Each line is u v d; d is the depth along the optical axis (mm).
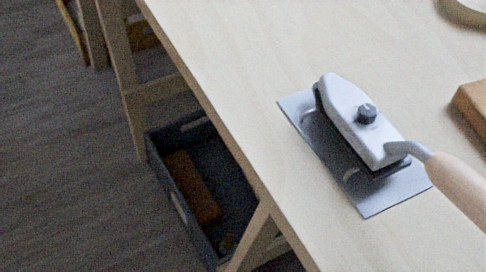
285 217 458
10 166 1416
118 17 1148
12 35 1704
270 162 491
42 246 1286
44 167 1418
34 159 1432
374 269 433
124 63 1225
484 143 514
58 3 1703
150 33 1650
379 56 579
